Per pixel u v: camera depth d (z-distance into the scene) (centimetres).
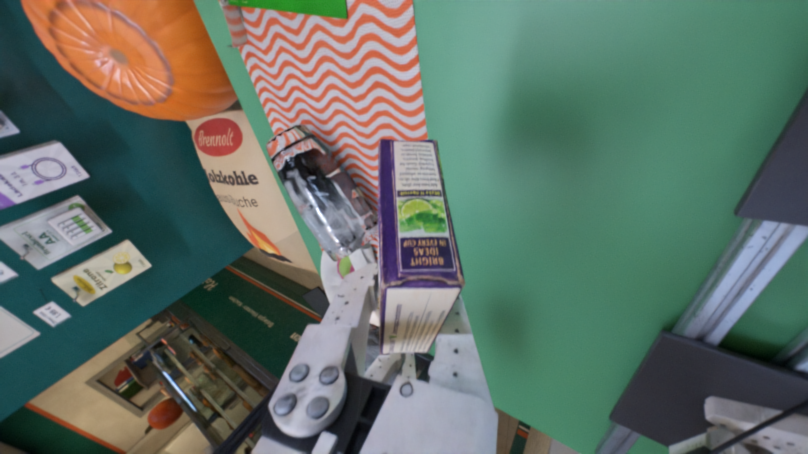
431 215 10.4
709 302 19.7
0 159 48.1
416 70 23.9
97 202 64.8
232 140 59.8
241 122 58.3
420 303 10.0
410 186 11.2
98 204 65.0
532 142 22.2
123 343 403.0
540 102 20.3
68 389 366.4
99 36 35.4
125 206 68.8
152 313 77.9
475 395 9.5
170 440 479.7
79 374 372.0
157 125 70.5
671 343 22.3
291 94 33.7
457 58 21.7
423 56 23.0
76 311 65.7
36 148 51.4
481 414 8.5
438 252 9.5
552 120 20.6
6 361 58.8
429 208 10.6
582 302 28.0
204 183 81.5
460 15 20.0
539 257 27.8
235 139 59.1
